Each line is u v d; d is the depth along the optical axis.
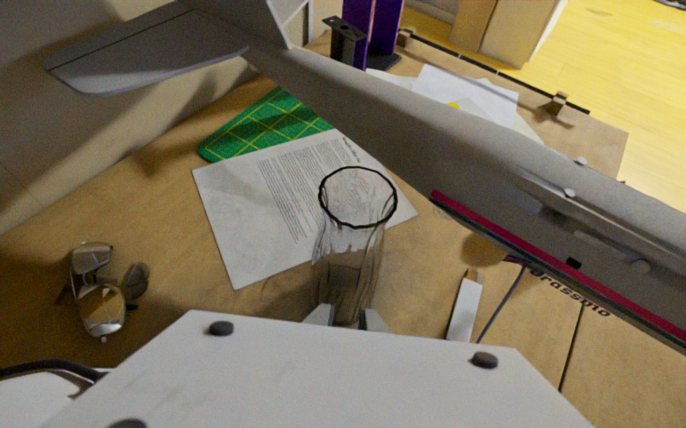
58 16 0.417
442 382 0.081
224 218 0.522
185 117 0.648
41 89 0.440
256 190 0.555
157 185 0.546
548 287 0.507
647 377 0.448
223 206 0.534
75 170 0.526
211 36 0.446
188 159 0.582
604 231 0.308
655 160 1.948
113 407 0.060
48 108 0.456
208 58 0.418
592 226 0.310
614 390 0.434
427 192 0.396
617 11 3.087
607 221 0.307
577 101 2.210
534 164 0.332
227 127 0.631
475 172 0.343
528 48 2.246
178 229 0.505
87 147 0.524
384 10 0.757
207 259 0.482
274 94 0.697
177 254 0.482
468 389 0.079
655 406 0.428
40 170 0.486
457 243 0.537
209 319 0.099
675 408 0.430
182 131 0.618
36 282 0.442
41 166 0.484
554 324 0.475
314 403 0.067
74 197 0.519
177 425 0.057
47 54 0.427
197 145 0.602
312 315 0.168
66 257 0.465
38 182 0.491
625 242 0.303
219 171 0.570
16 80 0.415
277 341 0.091
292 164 0.593
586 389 0.431
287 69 0.425
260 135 0.627
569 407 0.077
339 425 0.062
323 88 0.406
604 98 2.261
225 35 0.450
